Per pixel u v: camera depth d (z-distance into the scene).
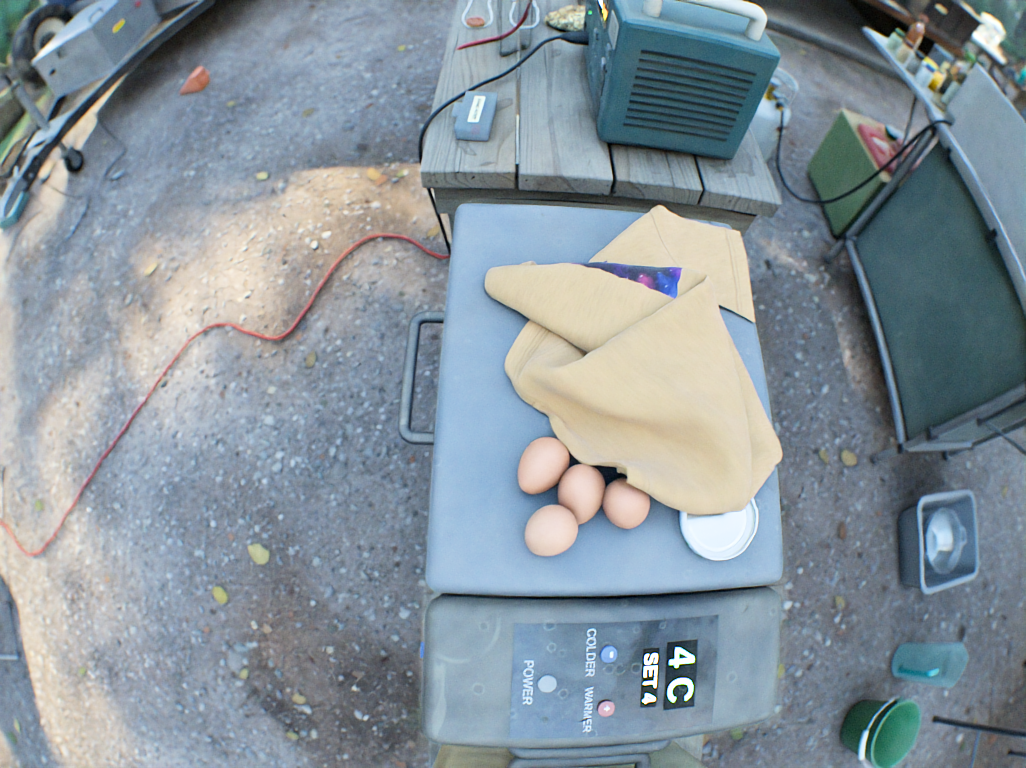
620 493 0.397
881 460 1.272
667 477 0.404
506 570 0.423
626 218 0.556
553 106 0.669
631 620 0.405
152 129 1.900
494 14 0.791
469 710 0.378
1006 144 0.560
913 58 0.823
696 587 0.416
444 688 0.385
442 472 0.454
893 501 1.225
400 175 1.651
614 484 0.406
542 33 0.759
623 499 0.394
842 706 1.008
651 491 0.389
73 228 1.665
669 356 0.453
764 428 0.454
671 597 0.421
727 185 0.616
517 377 0.467
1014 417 0.866
